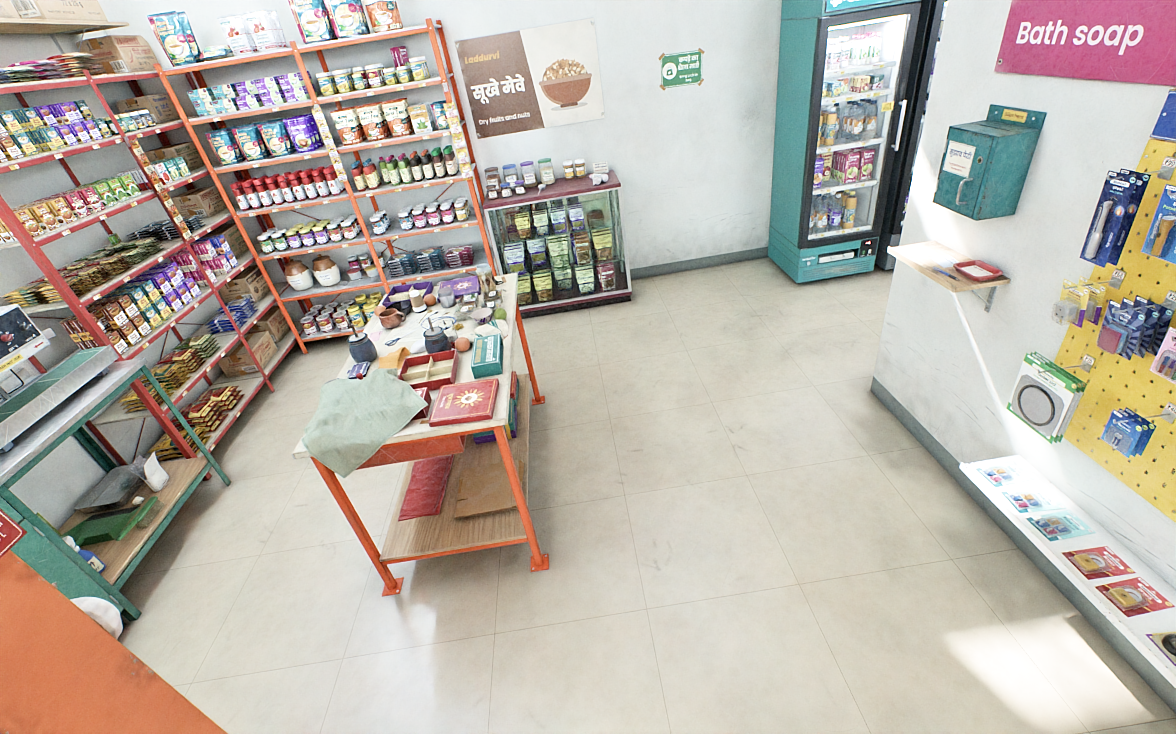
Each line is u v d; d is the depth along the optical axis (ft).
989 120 5.986
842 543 7.021
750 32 11.994
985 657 5.632
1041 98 5.329
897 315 8.360
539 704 5.863
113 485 9.137
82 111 8.873
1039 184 5.508
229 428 11.491
